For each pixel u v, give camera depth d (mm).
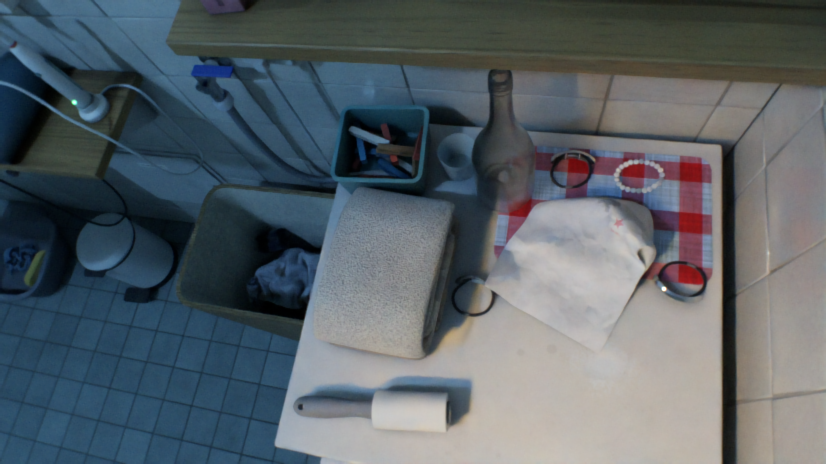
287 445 792
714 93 761
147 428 1717
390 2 492
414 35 475
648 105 815
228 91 935
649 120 851
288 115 1054
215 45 515
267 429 1651
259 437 1646
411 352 722
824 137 592
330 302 742
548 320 784
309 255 1413
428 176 905
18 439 1781
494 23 464
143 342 1824
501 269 812
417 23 479
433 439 760
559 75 787
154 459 1679
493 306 811
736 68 415
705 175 822
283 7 513
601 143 871
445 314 819
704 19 430
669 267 784
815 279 576
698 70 425
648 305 772
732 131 837
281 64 892
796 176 646
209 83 881
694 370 733
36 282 1829
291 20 506
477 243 849
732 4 431
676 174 830
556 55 443
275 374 1706
